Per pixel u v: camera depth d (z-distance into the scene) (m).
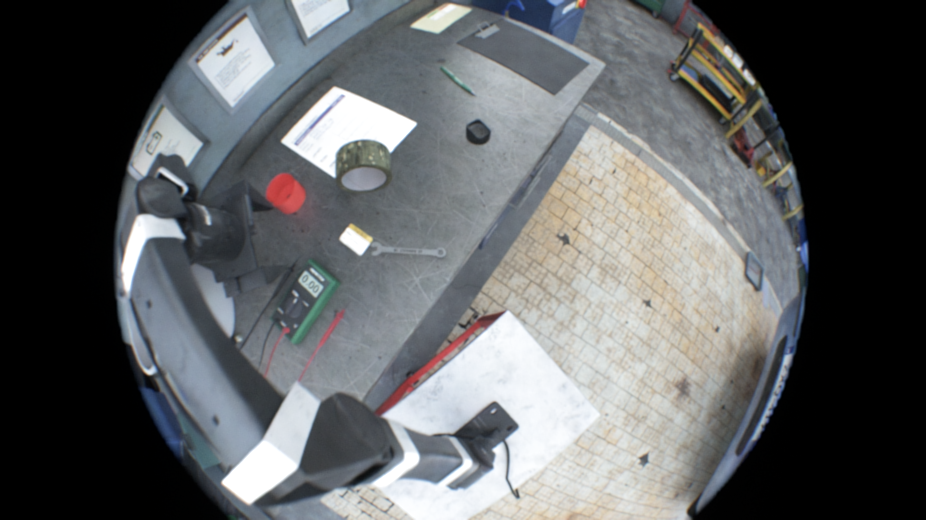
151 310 0.098
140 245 0.094
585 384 1.279
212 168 0.499
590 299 1.376
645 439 1.187
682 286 1.386
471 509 0.432
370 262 0.520
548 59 0.645
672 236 1.456
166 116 0.269
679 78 1.833
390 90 0.616
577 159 1.562
